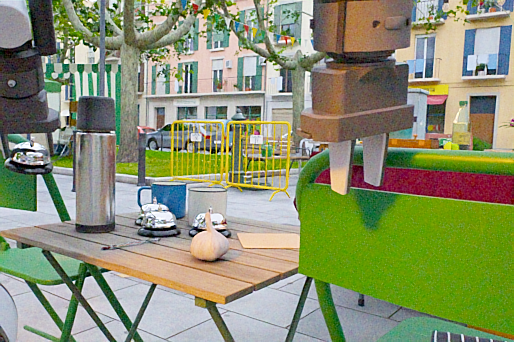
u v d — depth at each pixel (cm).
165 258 73.1
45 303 145.3
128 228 95.2
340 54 40.2
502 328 43.5
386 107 43.7
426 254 47.6
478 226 44.3
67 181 741.2
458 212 45.4
